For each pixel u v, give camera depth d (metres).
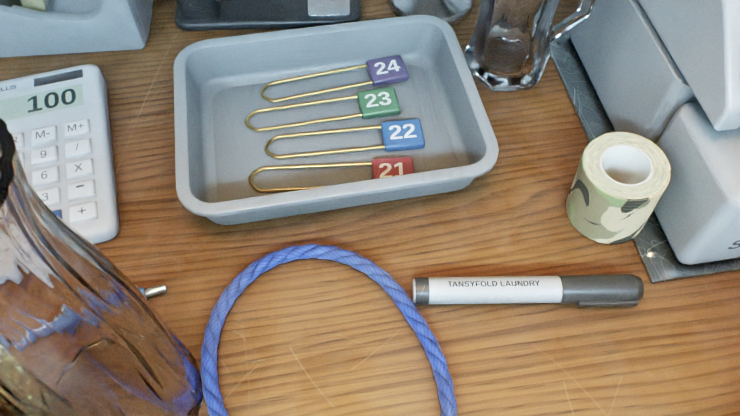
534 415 0.331
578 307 0.366
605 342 0.354
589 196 0.363
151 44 0.481
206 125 0.430
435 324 0.358
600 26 0.433
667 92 0.364
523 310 0.364
